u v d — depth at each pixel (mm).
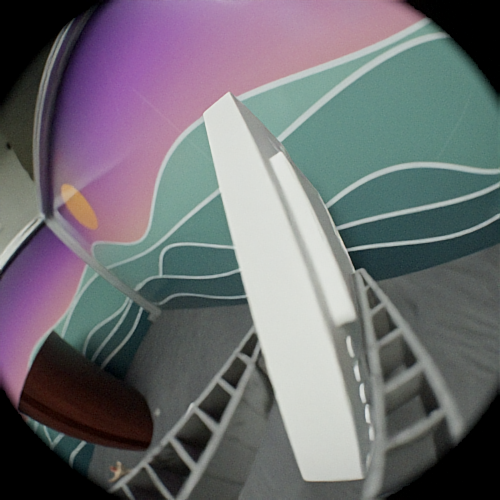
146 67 145
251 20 101
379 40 85
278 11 90
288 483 132
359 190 198
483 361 98
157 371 478
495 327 107
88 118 200
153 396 404
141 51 129
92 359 491
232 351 386
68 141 238
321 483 114
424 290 225
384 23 69
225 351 397
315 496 98
